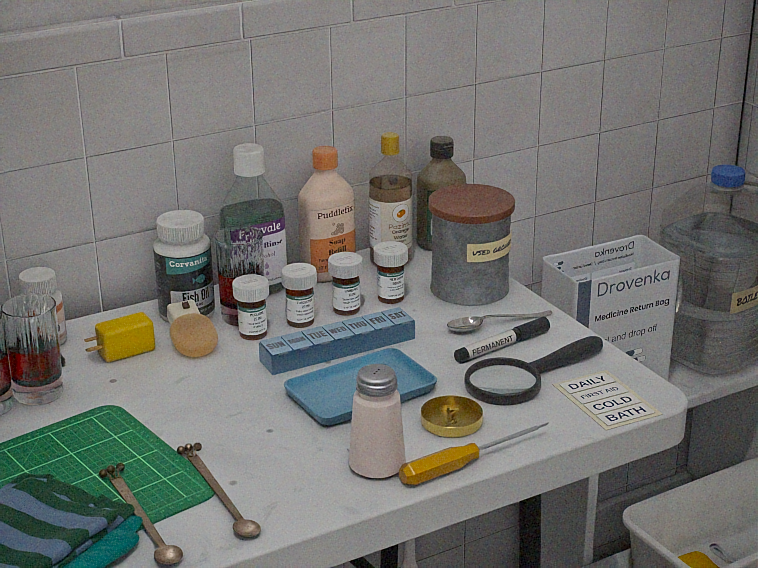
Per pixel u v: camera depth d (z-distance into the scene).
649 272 1.873
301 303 1.614
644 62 1.981
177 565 1.221
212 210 1.720
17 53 1.520
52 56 1.541
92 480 1.338
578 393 1.482
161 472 1.349
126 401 1.479
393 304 1.683
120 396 1.489
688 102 2.055
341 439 1.406
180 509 1.293
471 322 1.627
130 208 1.662
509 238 1.670
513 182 1.946
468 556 2.201
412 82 1.795
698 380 1.983
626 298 1.873
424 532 1.329
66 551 1.197
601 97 1.969
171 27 1.599
